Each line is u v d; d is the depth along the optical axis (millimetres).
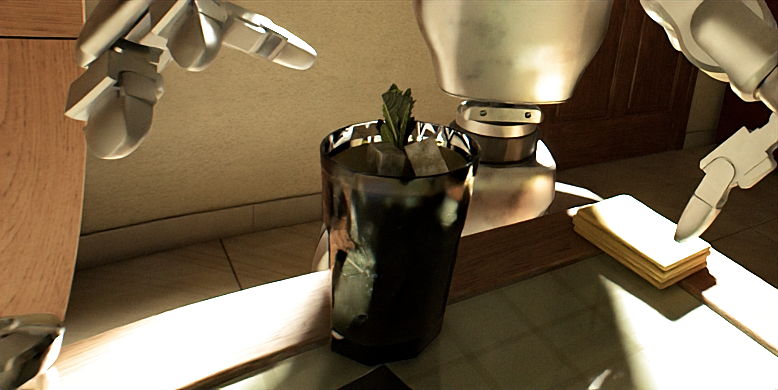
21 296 1124
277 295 386
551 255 488
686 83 2919
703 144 3147
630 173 2617
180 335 345
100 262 1512
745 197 2588
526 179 608
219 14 335
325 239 562
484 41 544
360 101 1835
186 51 306
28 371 238
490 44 547
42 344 239
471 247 479
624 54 2564
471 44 543
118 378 321
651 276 474
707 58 351
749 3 347
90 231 1491
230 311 366
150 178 1525
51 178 1086
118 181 1488
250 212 1695
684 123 2992
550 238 513
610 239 499
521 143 612
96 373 324
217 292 1460
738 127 3021
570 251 499
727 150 345
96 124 314
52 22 1027
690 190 2553
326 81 1750
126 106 313
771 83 329
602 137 2615
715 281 493
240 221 1683
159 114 1497
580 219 523
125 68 340
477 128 596
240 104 1612
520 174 606
